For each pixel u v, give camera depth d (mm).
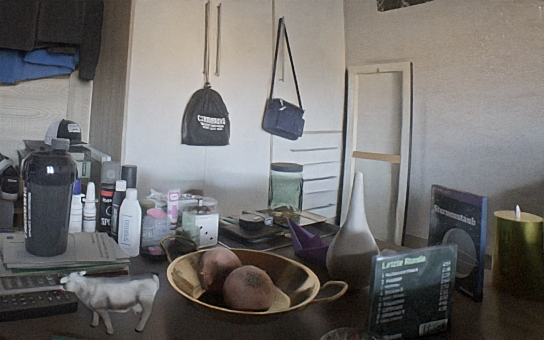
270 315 439
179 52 1756
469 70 1593
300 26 2135
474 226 488
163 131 1665
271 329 445
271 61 1999
